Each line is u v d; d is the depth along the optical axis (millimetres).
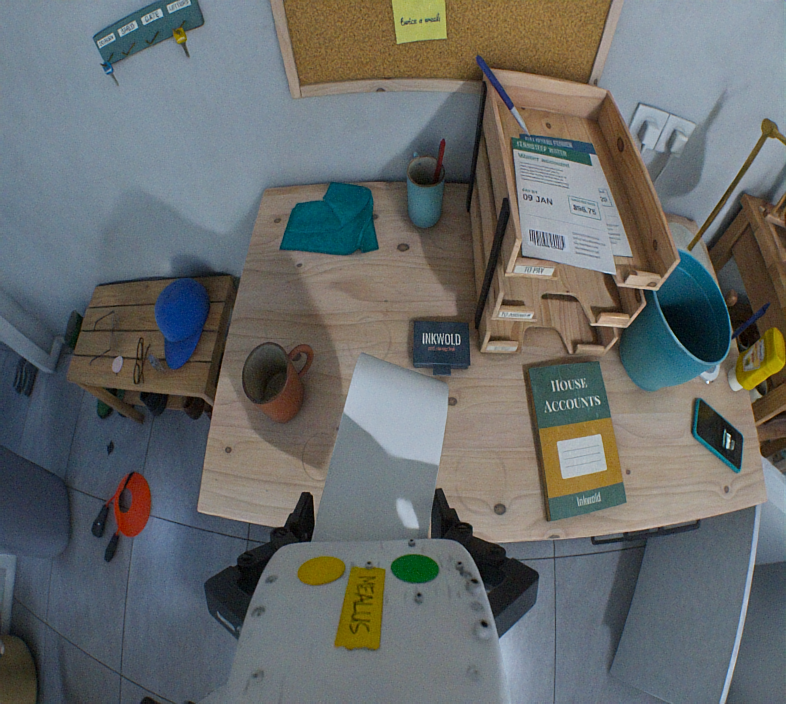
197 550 1188
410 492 211
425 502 209
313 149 720
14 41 378
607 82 524
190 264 1048
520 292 528
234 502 537
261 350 536
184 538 1205
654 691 695
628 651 908
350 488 207
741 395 537
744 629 784
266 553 167
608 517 493
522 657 1011
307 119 660
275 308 663
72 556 1161
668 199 701
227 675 1023
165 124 640
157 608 1103
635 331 508
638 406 553
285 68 555
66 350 1563
